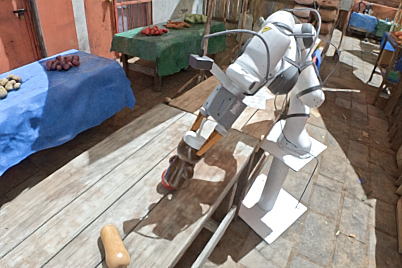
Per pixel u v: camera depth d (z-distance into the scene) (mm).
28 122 1503
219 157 928
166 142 985
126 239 633
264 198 1608
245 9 3250
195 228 676
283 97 1446
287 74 620
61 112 1701
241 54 619
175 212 717
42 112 1572
